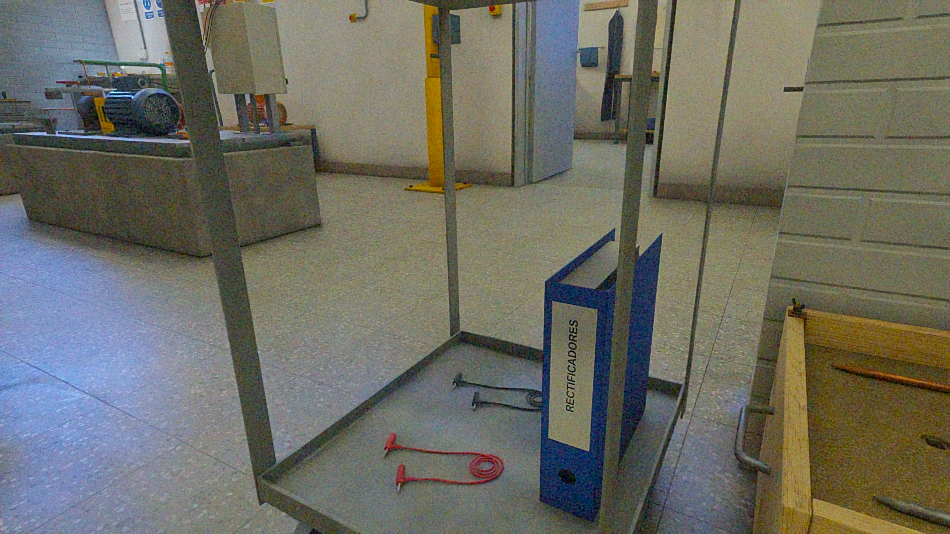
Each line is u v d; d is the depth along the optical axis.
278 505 0.700
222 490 0.937
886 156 0.732
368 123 4.520
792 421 0.547
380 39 4.208
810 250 0.811
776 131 3.011
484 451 0.794
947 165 0.704
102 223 2.662
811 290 0.826
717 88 3.099
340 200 3.562
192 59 0.559
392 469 0.759
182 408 1.188
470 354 1.091
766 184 3.112
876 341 0.774
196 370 1.353
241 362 0.668
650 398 0.924
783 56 2.896
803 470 0.477
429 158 3.860
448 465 0.765
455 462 0.771
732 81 3.050
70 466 1.011
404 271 2.086
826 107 0.750
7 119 3.949
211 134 0.589
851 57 0.721
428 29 3.572
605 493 0.423
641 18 0.310
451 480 0.730
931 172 0.714
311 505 0.663
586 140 7.795
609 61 7.341
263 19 2.499
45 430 1.123
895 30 0.692
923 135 0.707
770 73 2.948
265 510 0.889
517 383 0.978
